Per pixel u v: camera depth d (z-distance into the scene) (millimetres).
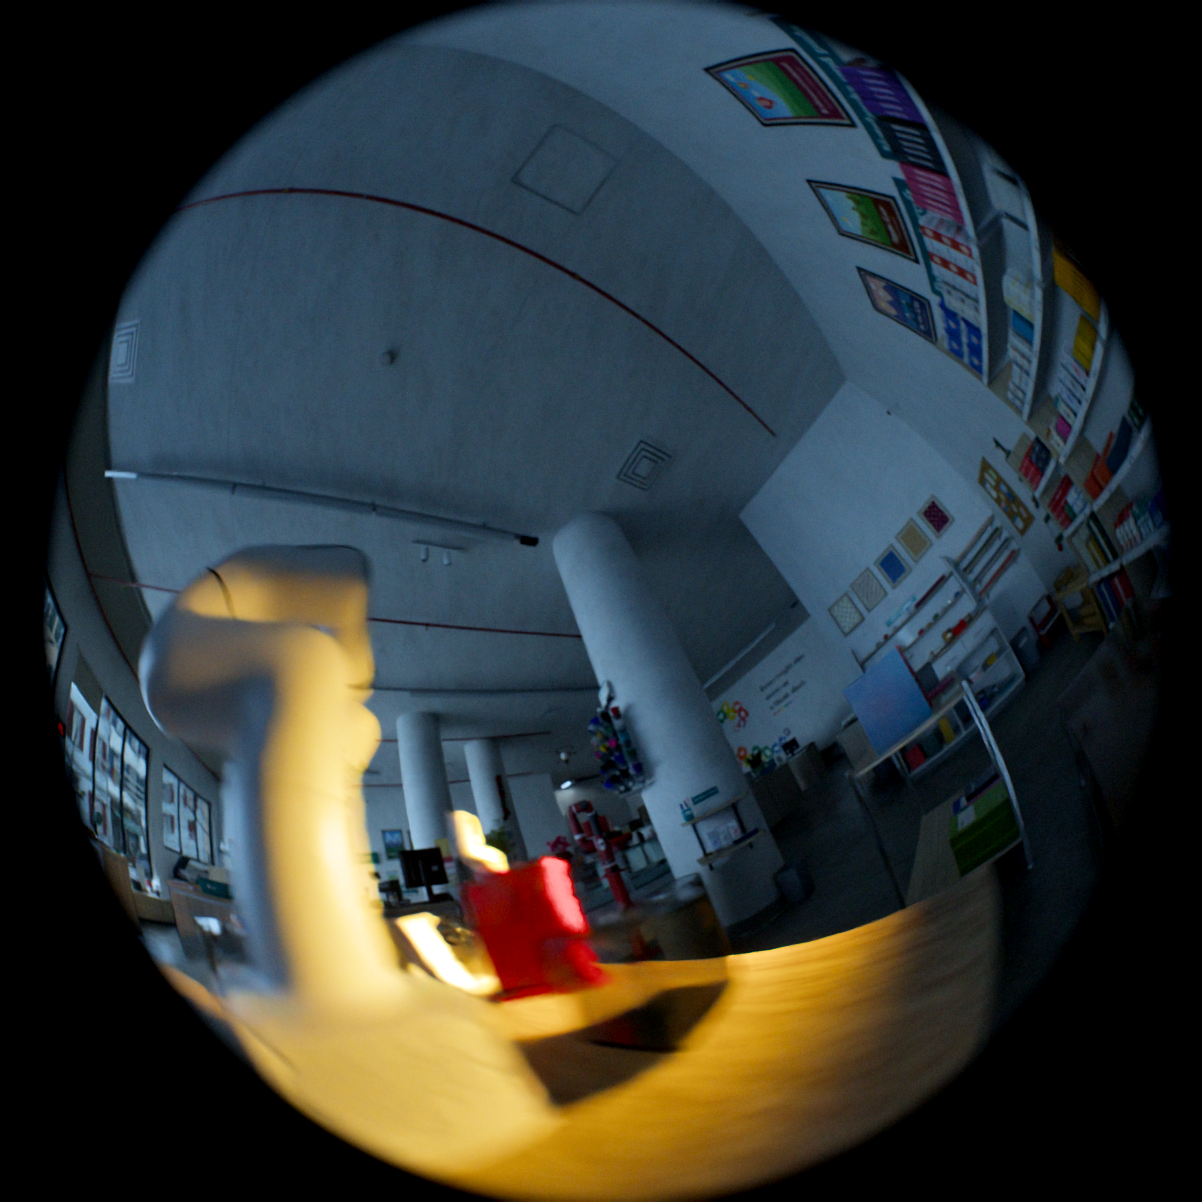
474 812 10017
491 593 4543
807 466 4358
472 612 4664
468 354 2364
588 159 1377
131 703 1557
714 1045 81
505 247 1804
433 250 1604
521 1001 193
